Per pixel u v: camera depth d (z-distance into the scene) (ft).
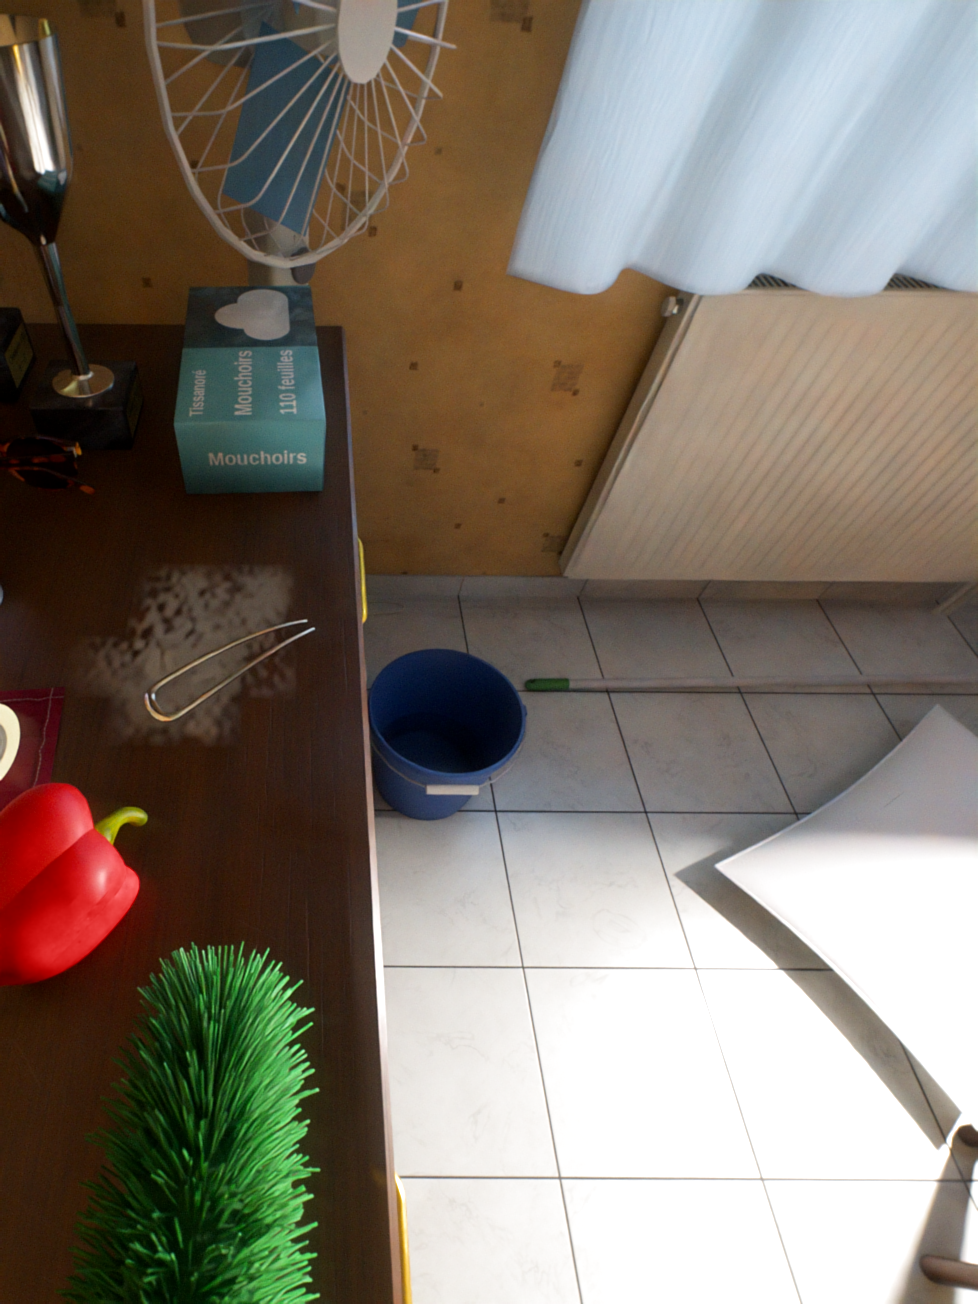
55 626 1.437
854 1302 2.956
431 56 2.305
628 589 5.342
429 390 3.953
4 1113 0.922
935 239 3.003
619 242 2.852
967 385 3.626
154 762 1.245
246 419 1.532
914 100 2.524
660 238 3.020
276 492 1.703
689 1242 3.071
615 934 3.875
